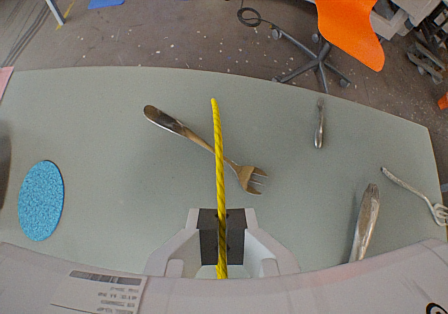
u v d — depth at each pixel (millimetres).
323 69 1149
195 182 174
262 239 73
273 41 1326
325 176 199
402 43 1842
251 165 187
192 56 1167
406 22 1219
